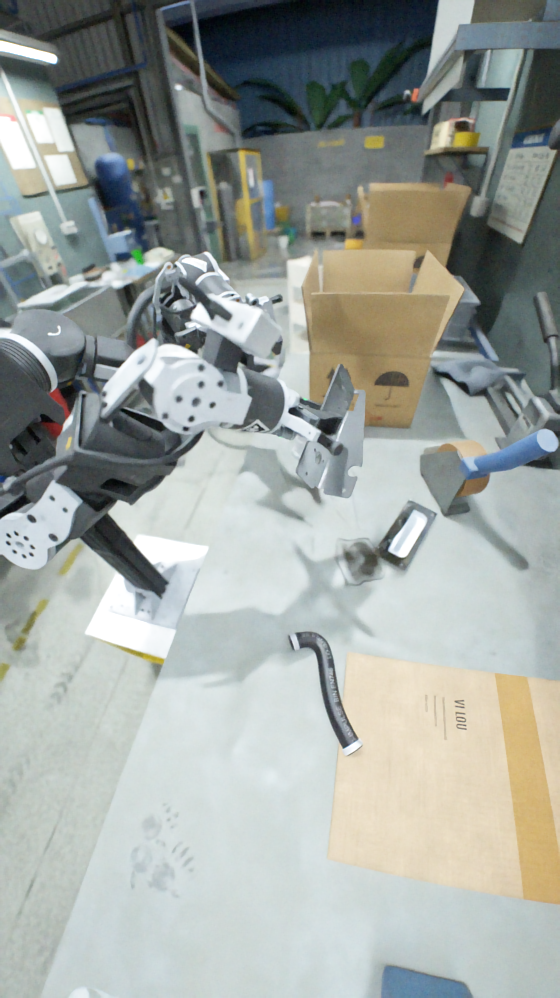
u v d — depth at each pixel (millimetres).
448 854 284
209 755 365
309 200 7309
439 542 541
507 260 1014
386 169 6500
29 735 1049
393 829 303
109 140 5097
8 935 701
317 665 428
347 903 269
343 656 434
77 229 2194
